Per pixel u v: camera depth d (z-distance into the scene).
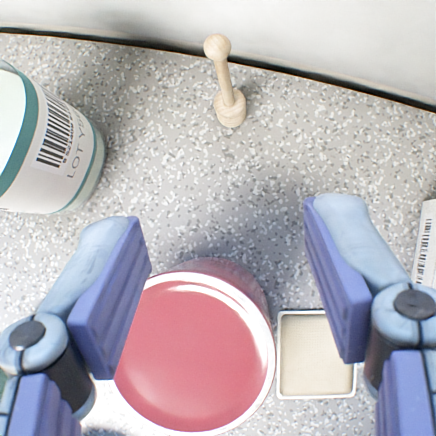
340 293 0.058
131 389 0.171
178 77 0.270
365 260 0.060
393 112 0.259
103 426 0.269
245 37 0.245
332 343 0.253
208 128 0.268
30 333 0.054
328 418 0.257
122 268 0.074
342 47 0.225
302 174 0.262
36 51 0.280
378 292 0.056
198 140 0.268
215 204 0.266
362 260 0.061
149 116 0.271
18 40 0.282
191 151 0.268
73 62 0.277
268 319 0.179
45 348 0.051
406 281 0.056
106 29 0.273
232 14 0.218
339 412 0.257
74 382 0.056
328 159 0.261
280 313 0.258
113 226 0.081
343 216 0.074
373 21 0.187
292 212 0.262
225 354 0.169
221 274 0.180
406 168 0.257
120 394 0.170
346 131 0.261
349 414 0.256
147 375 0.171
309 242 0.082
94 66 0.276
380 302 0.051
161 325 0.171
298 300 0.261
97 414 0.269
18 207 0.200
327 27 0.206
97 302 0.062
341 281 0.059
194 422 0.168
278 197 0.263
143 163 0.271
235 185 0.266
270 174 0.264
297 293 0.261
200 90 0.269
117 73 0.274
